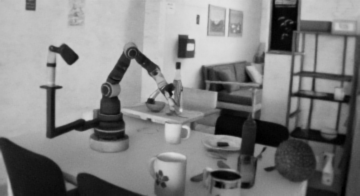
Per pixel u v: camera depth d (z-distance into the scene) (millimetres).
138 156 1389
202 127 4628
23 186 1228
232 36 5950
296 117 2963
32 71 2738
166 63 4352
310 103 2906
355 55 2369
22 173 1204
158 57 3845
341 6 2749
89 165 1262
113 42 3516
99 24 3329
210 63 5373
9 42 2541
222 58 5727
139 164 1303
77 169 1216
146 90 3931
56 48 1149
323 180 2592
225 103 4871
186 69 4776
